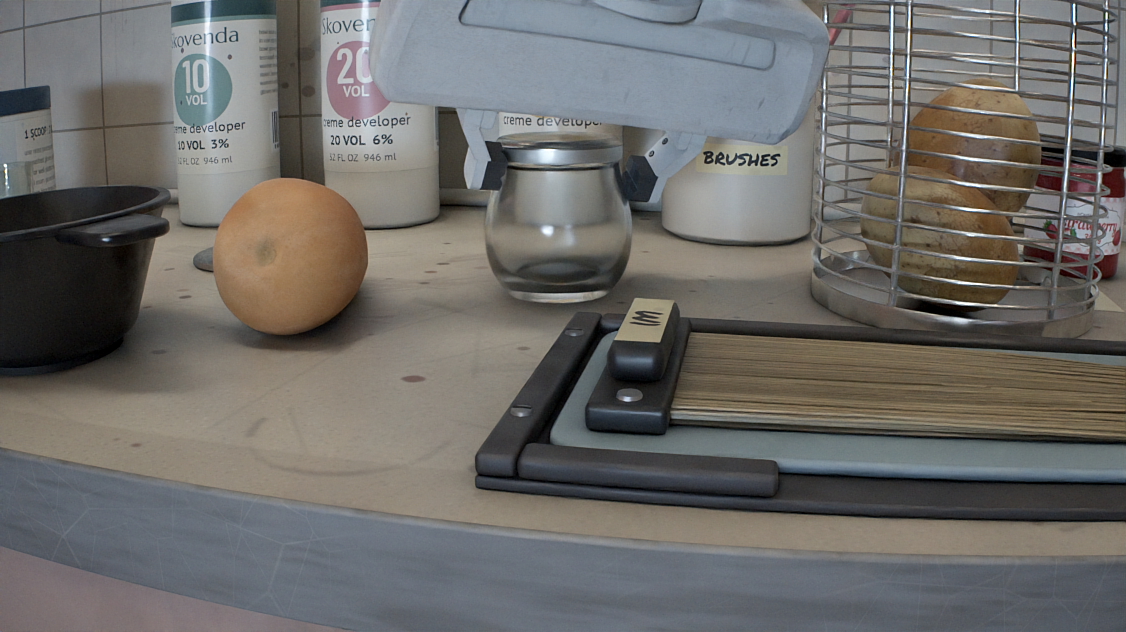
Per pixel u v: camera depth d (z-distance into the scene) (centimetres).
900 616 21.6
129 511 25.5
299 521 24.2
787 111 41.9
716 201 56.2
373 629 24.7
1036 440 25.5
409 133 60.9
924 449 25.3
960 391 28.3
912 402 27.6
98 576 29.1
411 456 27.4
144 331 39.4
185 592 25.9
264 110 64.2
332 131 60.9
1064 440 25.3
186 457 26.7
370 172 60.7
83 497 25.8
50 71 76.2
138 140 76.3
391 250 55.6
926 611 21.5
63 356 33.5
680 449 25.8
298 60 71.5
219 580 25.4
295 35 70.9
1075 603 20.7
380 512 23.8
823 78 43.4
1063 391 28.2
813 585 21.8
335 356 36.3
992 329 37.3
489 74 36.9
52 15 74.6
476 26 35.3
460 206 71.1
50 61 75.9
